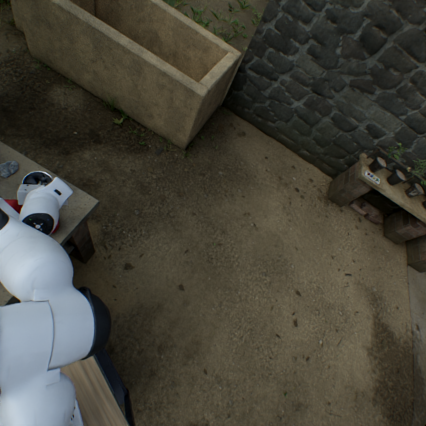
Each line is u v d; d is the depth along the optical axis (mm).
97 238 1758
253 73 2554
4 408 297
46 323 334
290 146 3035
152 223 1968
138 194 2043
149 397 1444
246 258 2133
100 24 1829
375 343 2216
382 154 2621
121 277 1696
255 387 1678
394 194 2486
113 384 1293
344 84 2271
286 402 1704
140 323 1607
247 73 2580
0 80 2059
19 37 2353
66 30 1923
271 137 3059
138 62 1883
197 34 2352
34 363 314
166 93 2000
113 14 2533
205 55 2477
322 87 2369
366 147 2636
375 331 2276
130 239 1844
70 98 2240
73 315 369
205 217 2177
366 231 2912
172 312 1711
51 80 2254
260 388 1686
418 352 2343
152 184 2135
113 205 1919
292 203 2665
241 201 2411
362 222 2962
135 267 1763
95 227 1790
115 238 1806
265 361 1784
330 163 2970
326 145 2829
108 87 2206
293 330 1980
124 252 1783
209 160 2508
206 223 2151
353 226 2862
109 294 1620
